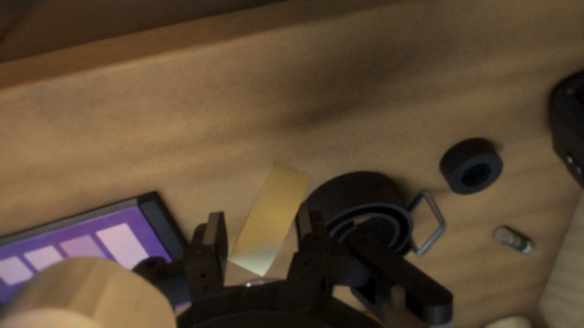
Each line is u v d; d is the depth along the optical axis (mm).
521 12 323
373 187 375
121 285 79
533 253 494
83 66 291
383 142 372
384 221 410
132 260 382
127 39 307
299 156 363
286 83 320
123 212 348
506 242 470
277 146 352
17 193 331
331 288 223
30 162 317
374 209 374
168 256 387
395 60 327
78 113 302
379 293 202
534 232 495
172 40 300
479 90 359
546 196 460
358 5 306
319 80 324
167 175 348
